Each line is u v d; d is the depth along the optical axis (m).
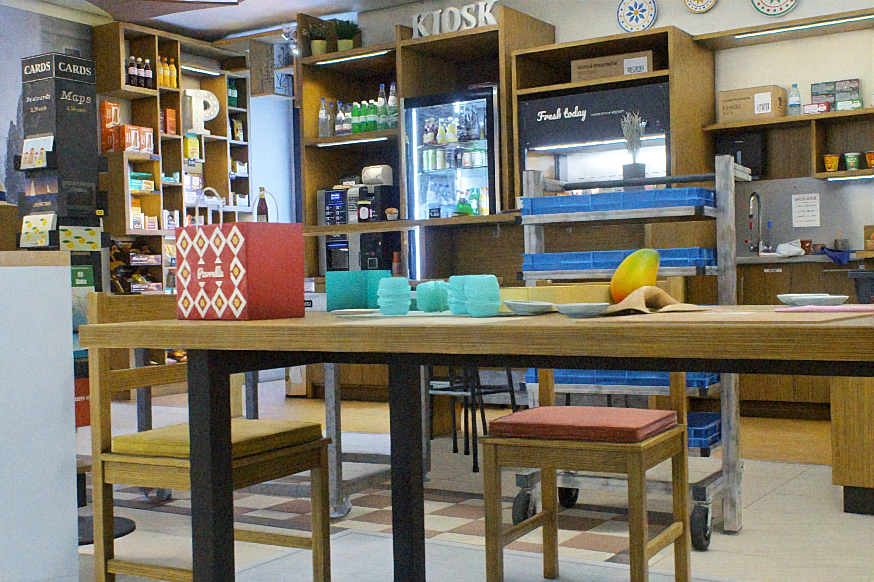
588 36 7.355
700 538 3.219
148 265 8.456
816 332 1.395
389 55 7.598
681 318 1.622
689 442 3.338
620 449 2.475
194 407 2.122
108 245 3.764
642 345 1.524
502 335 1.647
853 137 6.427
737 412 3.464
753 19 6.746
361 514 3.888
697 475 4.479
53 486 2.707
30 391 2.687
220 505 2.120
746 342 1.444
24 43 7.726
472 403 4.705
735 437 3.433
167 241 8.822
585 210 3.482
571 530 3.560
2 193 3.944
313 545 2.694
